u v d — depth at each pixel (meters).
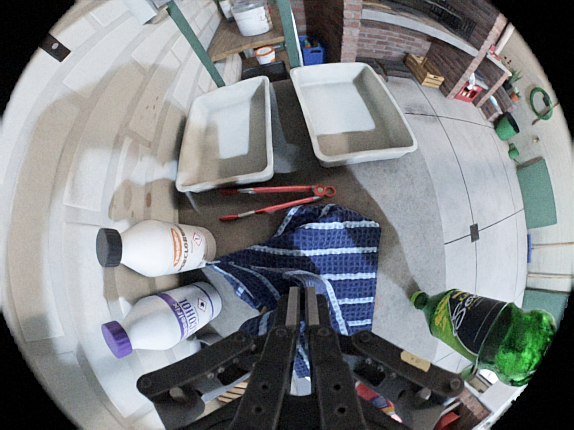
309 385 0.192
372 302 0.201
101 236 0.092
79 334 0.050
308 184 0.245
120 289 0.130
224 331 0.232
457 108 0.974
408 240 0.209
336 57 0.931
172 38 0.198
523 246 0.556
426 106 1.045
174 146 0.274
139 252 0.123
